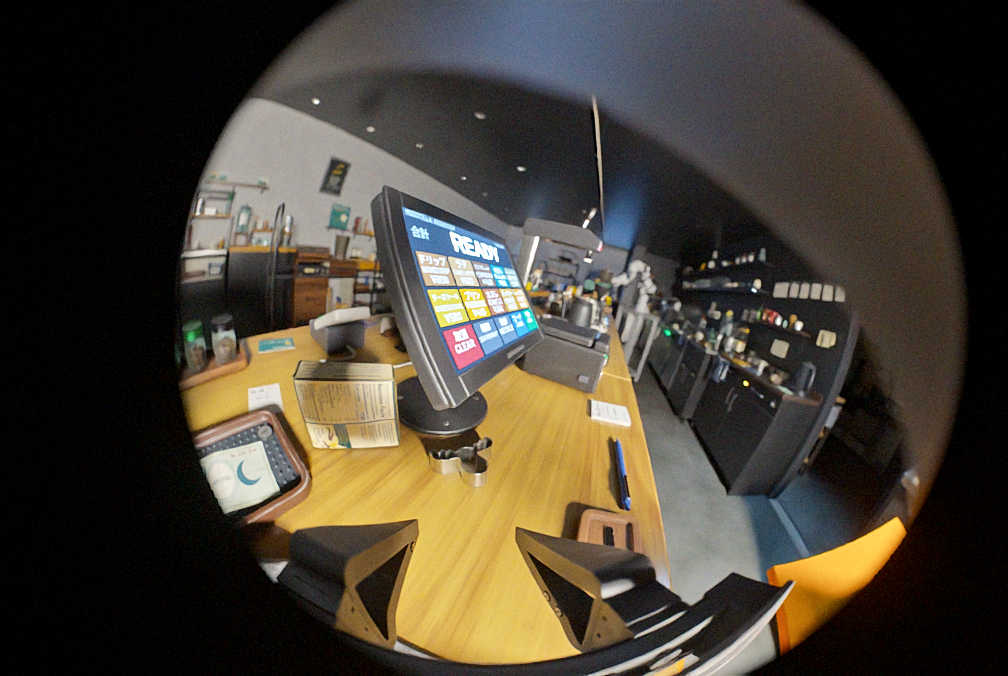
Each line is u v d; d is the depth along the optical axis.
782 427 1.057
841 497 0.768
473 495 0.176
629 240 5.153
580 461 0.271
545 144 1.912
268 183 0.682
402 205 0.154
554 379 0.478
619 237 5.152
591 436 0.333
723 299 3.049
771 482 1.104
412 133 1.722
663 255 5.570
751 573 0.480
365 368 0.173
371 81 0.713
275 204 0.898
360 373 0.163
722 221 2.428
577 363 0.464
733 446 1.359
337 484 0.107
